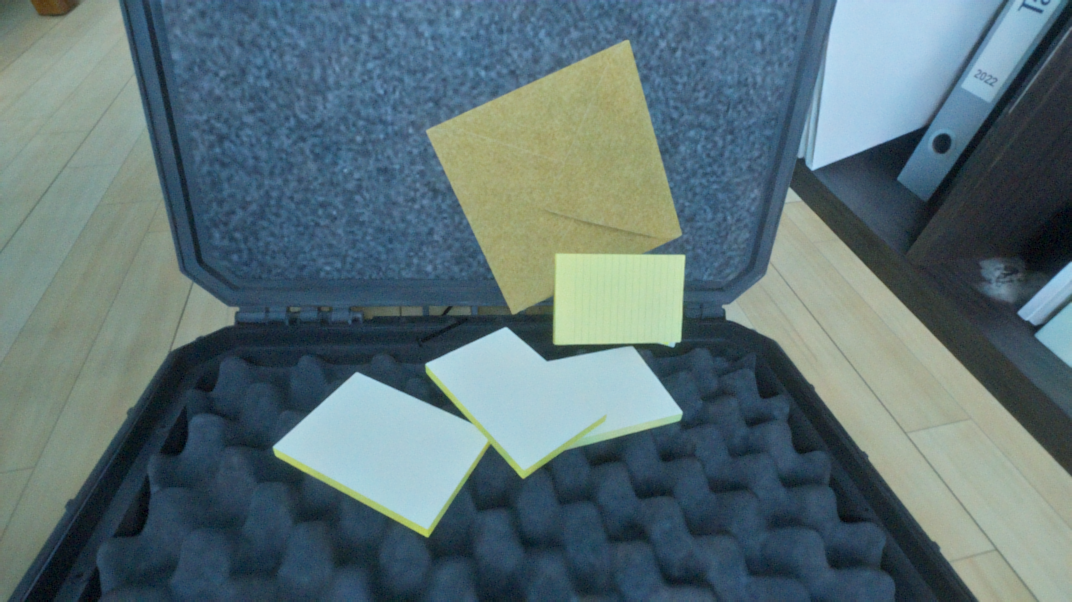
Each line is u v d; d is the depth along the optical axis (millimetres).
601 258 403
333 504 309
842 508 333
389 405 329
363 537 292
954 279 509
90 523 263
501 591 281
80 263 532
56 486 372
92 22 989
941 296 492
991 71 514
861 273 567
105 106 763
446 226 390
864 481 329
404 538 272
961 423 438
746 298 533
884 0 502
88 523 262
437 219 387
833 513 317
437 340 406
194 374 359
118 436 296
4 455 386
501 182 373
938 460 413
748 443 371
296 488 299
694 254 433
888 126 619
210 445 315
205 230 368
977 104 531
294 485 299
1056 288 442
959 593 268
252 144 347
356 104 346
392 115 353
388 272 398
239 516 300
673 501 303
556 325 403
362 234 382
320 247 382
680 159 397
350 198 371
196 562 256
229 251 373
